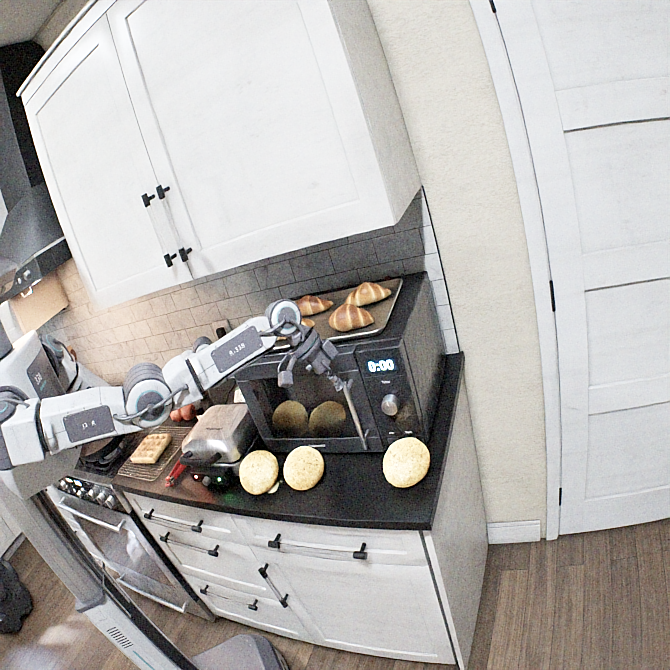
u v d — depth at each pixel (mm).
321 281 1457
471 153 1110
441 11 956
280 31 810
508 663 1227
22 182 1413
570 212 1072
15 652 1722
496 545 1713
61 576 878
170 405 772
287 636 1552
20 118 1330
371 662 1444
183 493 1248
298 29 797
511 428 1451
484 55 973
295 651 1585
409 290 1169
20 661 1658
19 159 1364
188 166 1042
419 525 893
